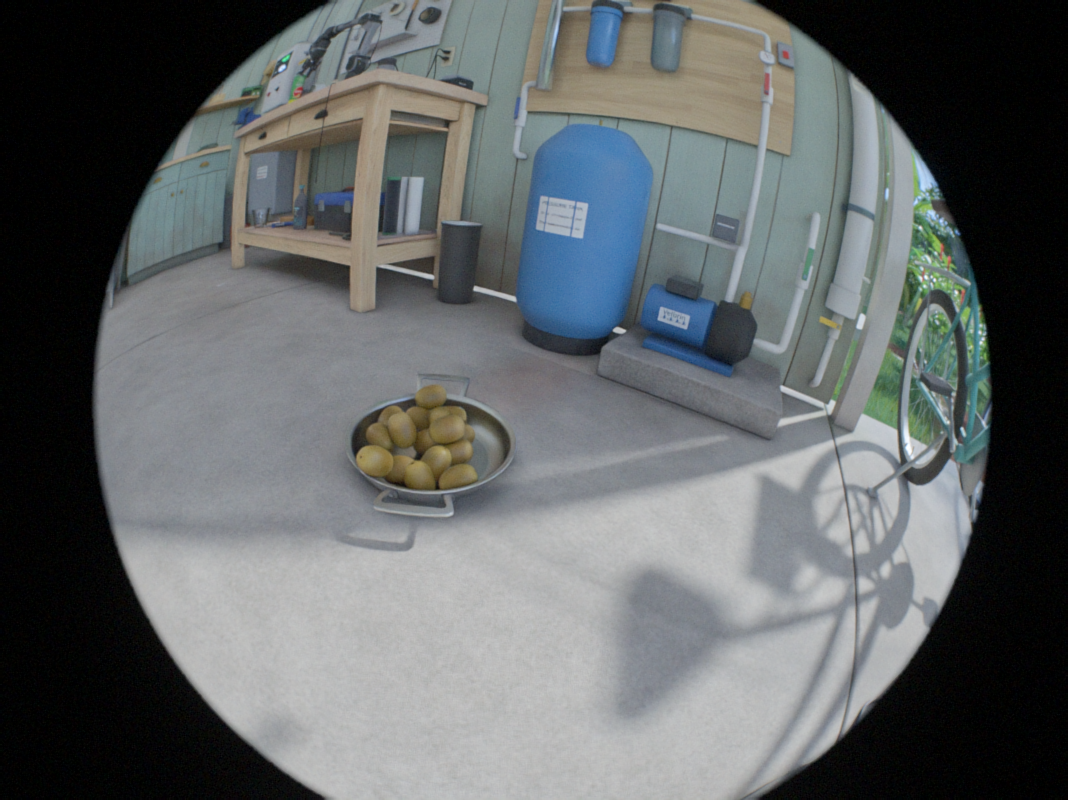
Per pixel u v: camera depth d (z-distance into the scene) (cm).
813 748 28.7
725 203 123.3
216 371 92.2
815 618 51.9
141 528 42.1
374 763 28.5
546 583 57.0
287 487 63.5
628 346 122.2
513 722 37.4
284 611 43.1
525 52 130.6
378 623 46.1
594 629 50.8
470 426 81.7
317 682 35.8
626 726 37.8
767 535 70.3
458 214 169.4
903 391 107.1
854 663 42.0
